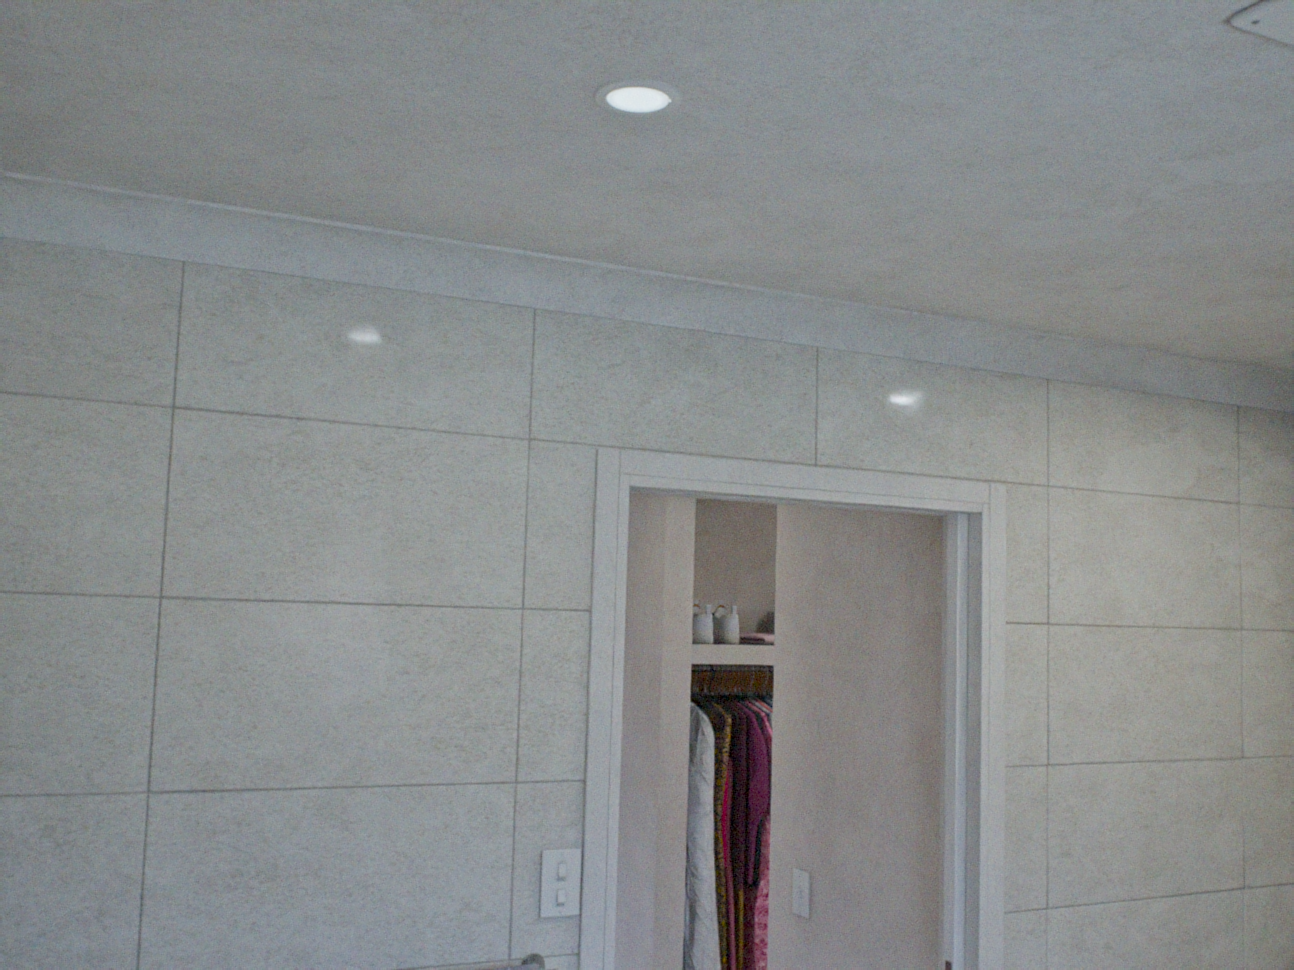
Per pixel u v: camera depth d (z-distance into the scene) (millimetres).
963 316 2532
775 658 3441
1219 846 2860
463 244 2116
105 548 1918
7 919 1822
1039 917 2624
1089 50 1335
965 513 2657
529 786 2175
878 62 1383
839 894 3081
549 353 2253
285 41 1375
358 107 1555
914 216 1912
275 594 2020
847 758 3092
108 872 1884
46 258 1913
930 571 2844
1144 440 2856
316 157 1735
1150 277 2202
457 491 2162
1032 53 1347
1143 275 2191
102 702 1900
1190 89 1423
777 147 1647
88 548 1907
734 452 2399
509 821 2156
